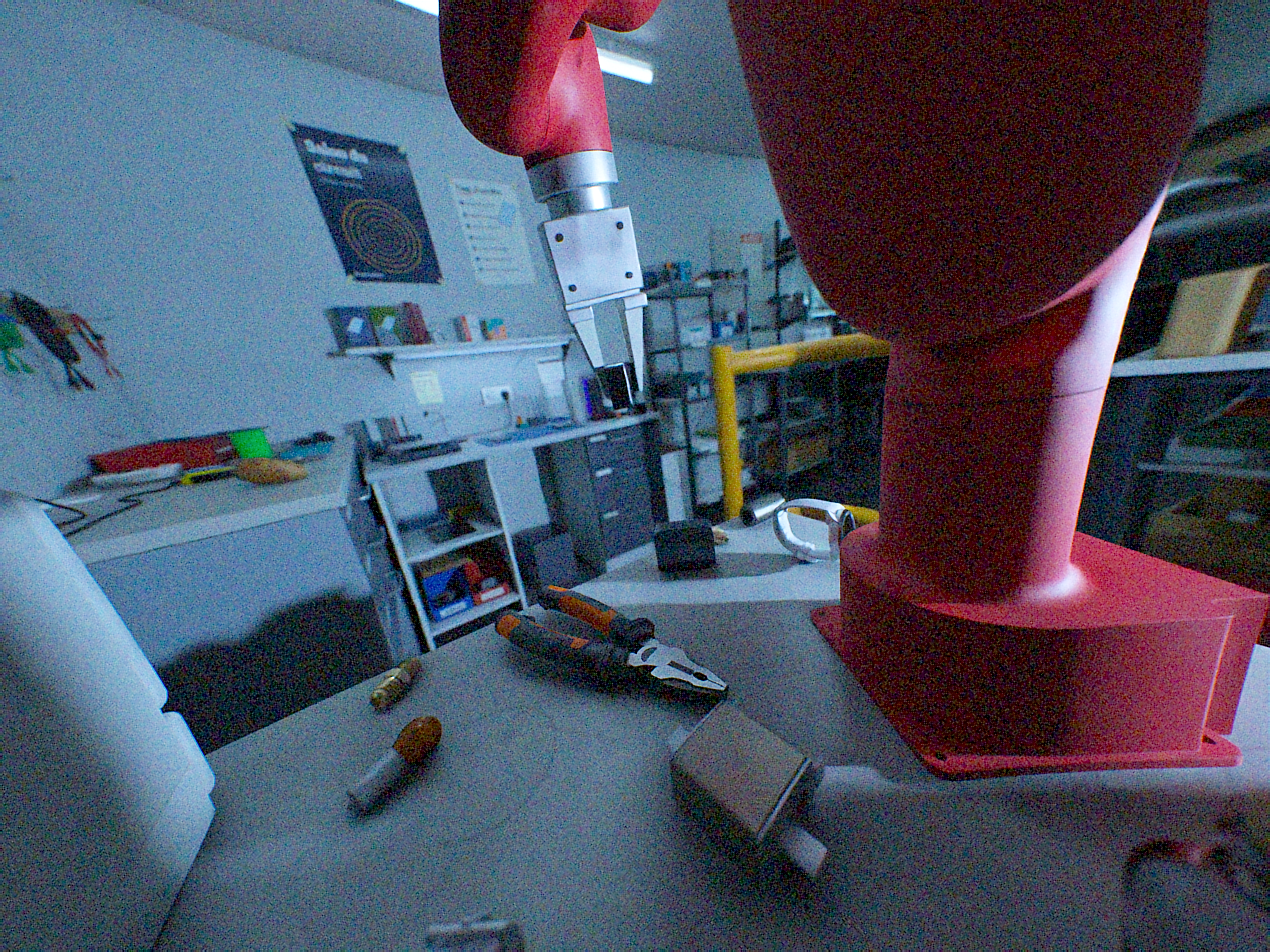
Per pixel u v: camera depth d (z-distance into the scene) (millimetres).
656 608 368
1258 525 1406
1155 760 212
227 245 1647
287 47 1642
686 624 342
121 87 1510
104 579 704
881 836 192
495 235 2082
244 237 1664
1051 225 108
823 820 199
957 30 101
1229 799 203
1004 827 193
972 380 190
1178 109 104
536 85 291
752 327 3059
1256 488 1699
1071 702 204
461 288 2043
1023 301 124
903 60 106
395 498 2027
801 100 124
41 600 190
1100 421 3636
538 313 2256
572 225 379
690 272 2389
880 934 167
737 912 175
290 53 1666
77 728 188
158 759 220
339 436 1864
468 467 2126
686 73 1938
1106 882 178
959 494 206
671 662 284
